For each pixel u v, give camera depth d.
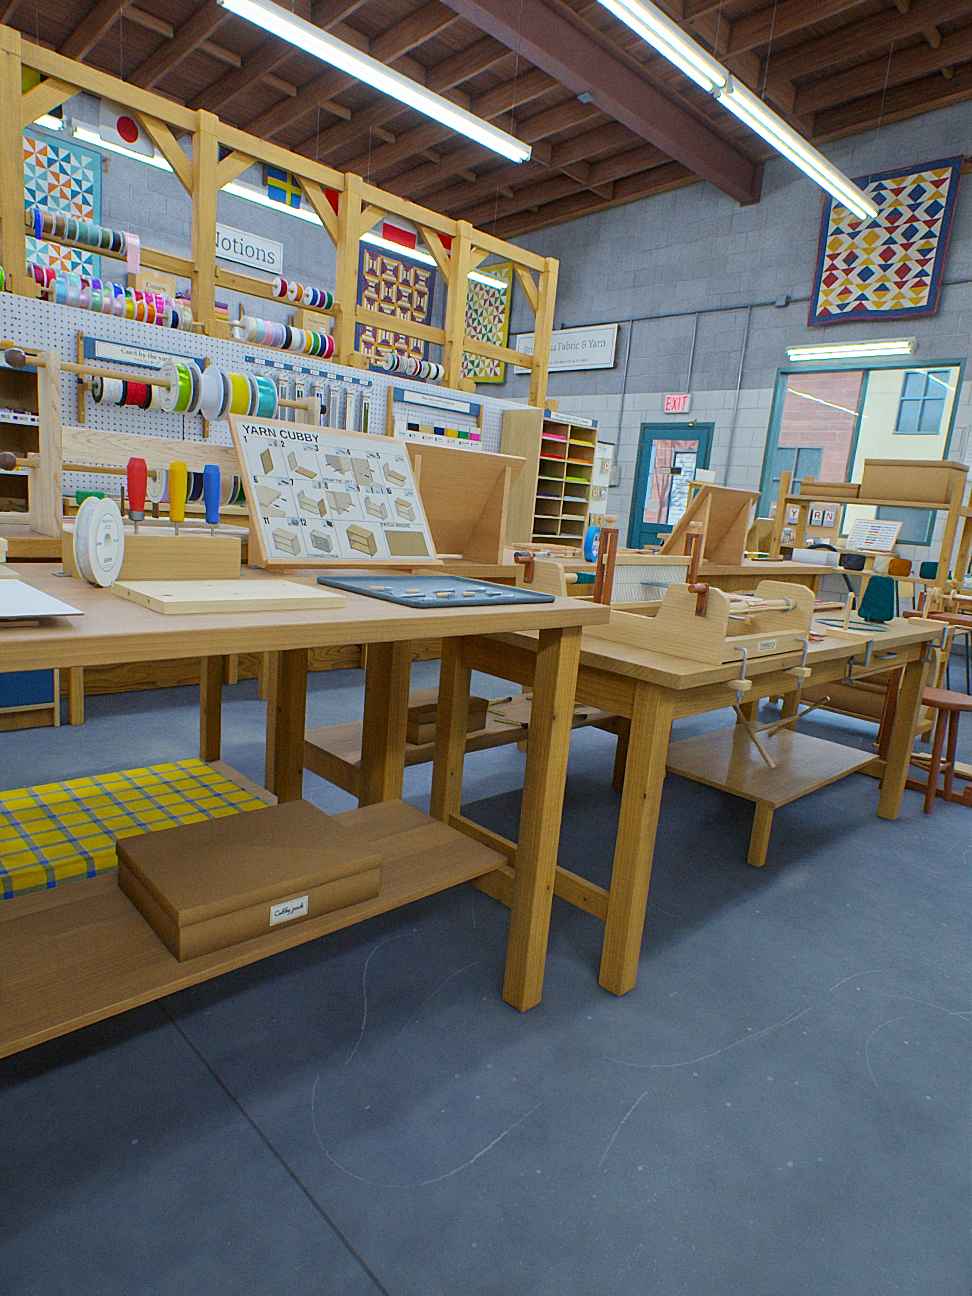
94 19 6.632
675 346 9.000
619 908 1.675
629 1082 1.445
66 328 3.179
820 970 1.866
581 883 1.771
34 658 0.801
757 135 8.068
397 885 1.511
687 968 1.825
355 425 4.223
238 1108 1.306
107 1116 1.266
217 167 3.854
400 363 4.770
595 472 5.650
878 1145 1.349
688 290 8.830
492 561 2.199
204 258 3.811
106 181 8.341
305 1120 1.293
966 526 3.820
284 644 1.002
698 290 8.743
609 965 1.706
